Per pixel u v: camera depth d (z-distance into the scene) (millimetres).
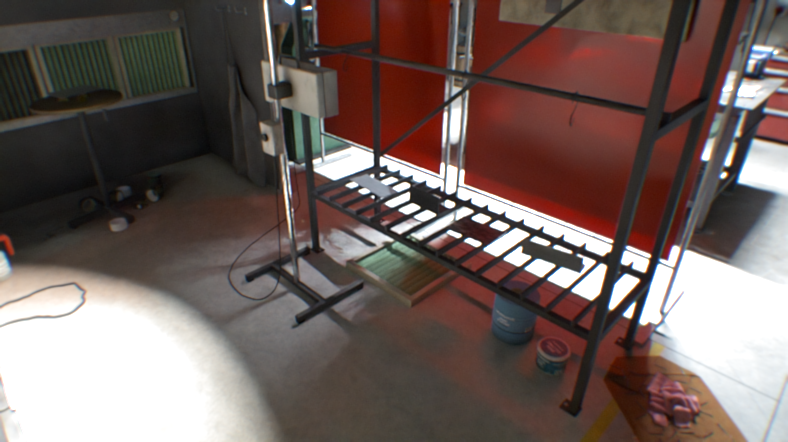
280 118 2148
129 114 3746
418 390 1991
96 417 1869
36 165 3419
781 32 4543
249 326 2335
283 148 2178
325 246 2967
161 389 1995
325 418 1872
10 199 3375
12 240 3038
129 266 2783
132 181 3822
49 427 1825
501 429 1823
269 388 2002
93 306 2466
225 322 2361
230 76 3438
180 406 1919
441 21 2741
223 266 2782
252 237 3063
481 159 2870
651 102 1303
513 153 2694
